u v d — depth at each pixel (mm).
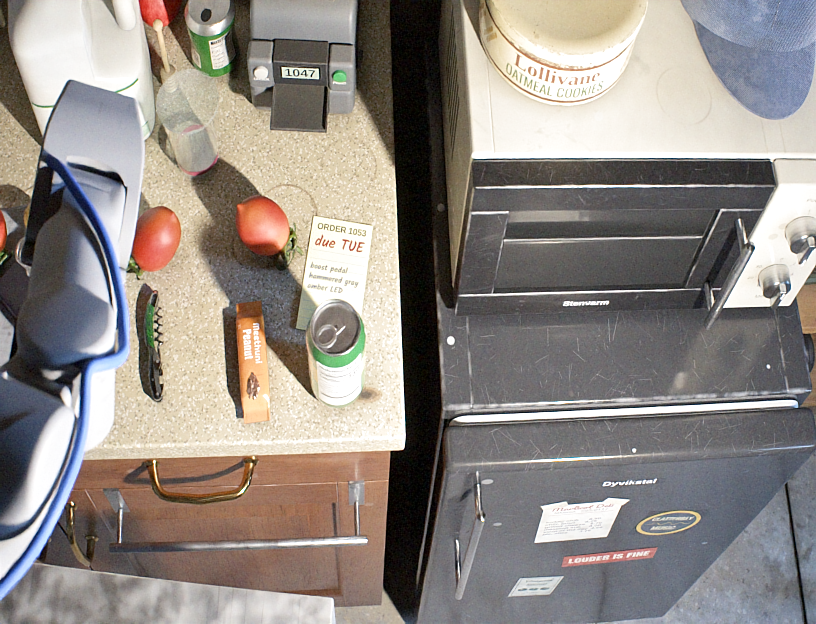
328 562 1725
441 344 1341
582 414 1344
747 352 1383
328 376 1150
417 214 1686
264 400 1208
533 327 1363
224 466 1331
